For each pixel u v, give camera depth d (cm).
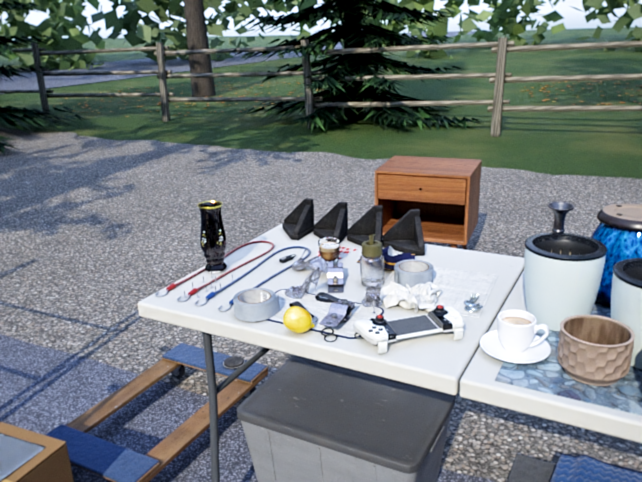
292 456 188.6
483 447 222.3
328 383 205.7
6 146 814.7
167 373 255.5
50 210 526.0
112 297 354.2
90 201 549.3
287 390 202.6
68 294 360.1
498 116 778.8
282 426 184.5
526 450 220.2
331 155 704.4
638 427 114.7
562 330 126.8
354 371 212.2
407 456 170.6
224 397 235.7
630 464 212.4
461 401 248.9
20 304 349.2
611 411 117.8
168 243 438.3
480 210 489.7
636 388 124.4
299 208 220.8
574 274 139.3
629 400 120.6
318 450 181.4
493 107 779.2
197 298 171.3
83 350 297.5
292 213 223.0
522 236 429.9
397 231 203.9
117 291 361.9
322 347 144.3
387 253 180.6
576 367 124.7
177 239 445.8
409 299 161.5
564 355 127.0
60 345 302.9
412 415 188.0
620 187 540.0
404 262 179.3
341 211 211.9
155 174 640.8
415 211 201.8
